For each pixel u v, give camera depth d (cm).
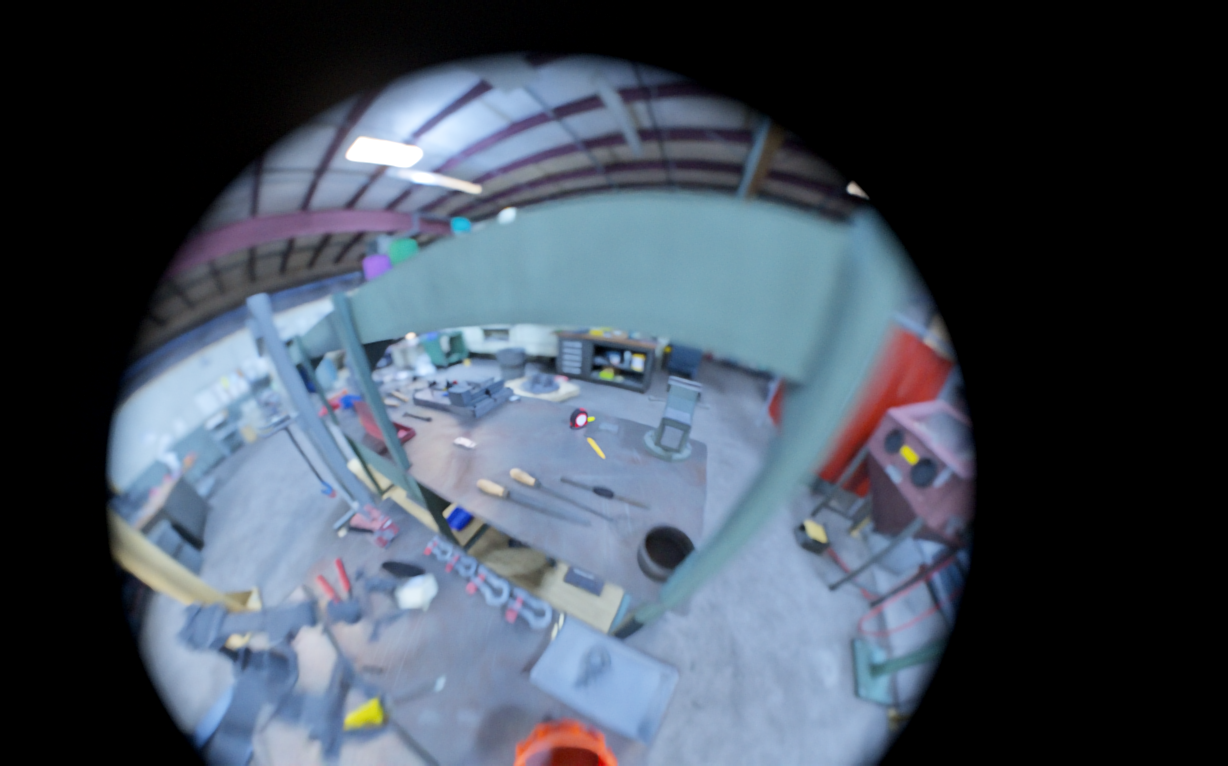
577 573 117.9
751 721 63.9
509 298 24.4
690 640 103.9
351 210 276.0
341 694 19.1
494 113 119.5
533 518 62.0
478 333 495.1
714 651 96.5
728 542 25.1
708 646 99.3
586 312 21.5
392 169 203.3
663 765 60.3
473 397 106.1
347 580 61.5
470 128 145.5
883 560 90.9
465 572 63.9
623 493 67.2
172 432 183.0
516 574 120.8
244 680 10.4
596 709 38.6
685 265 13.7
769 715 62.6
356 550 70.2
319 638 48.8
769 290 11.0
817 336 10.5
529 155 241.9
